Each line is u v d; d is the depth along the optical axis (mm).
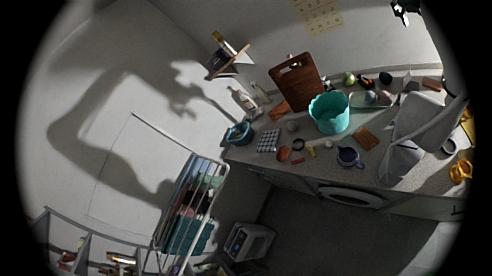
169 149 755
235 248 874
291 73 514
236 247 875
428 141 72
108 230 437
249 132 870
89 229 332
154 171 689
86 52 281
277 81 580
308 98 606
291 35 527
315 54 565
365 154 350
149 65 597
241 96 1004
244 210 1245
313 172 479
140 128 619
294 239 1026
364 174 325
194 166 690
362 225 679
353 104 466
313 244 879
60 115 245
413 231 321
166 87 702
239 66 915
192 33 715
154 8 488
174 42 673
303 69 474
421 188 149
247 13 488
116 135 510
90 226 352
